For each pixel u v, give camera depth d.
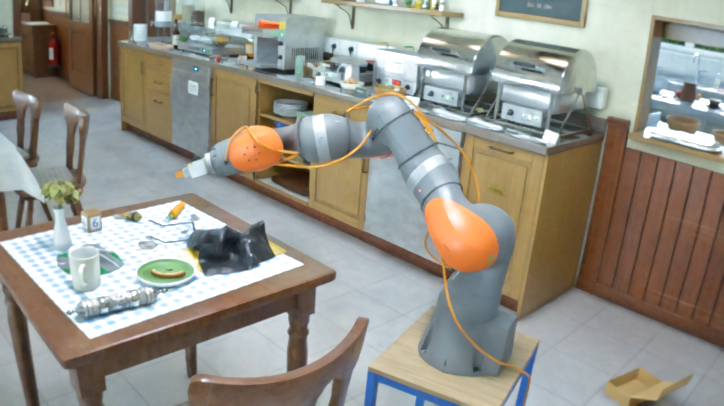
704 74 6.530
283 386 1.192
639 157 3.070
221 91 4.665
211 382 1.126
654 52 2.987
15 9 6.499
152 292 1.498
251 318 1.668
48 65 8.861
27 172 2.776
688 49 6.706
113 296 1.444
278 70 4.419
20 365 1.893
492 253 1.556
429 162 1.680
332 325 2.932
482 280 1.651
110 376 2.391
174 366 2.507
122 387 2.333
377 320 3.005
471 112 3.227
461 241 1.535
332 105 3.792
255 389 1.162
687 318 3.004
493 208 1.613
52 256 1.705
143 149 5.530
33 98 3.600
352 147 1.797
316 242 3.848
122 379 2.382
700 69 6.553
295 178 4.566
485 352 1.622
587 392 2.514
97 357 1.303
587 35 3.172
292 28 4.259
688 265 2.971
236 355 2.629
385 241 3.775
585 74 2.966
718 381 2.595
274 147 1.762
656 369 2.690
